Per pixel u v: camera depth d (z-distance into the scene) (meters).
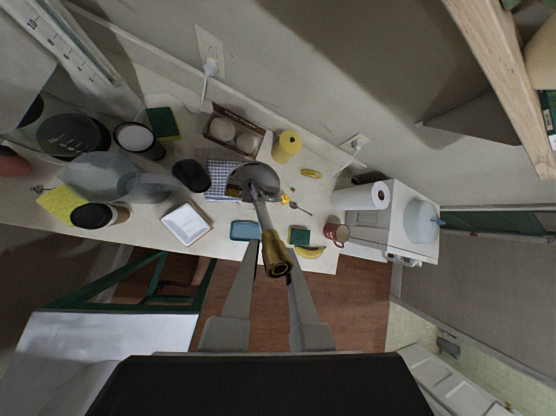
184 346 0.415
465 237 1.608
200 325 1.153
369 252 0.854
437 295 1.667
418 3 0.220
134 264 0.629
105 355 0.349
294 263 0.104
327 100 0.435
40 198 0.316
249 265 0.088
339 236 0.646
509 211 0.794
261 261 0.534
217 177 0.447
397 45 0.276
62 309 0.335
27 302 0.502
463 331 1.408
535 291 1.130
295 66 0.365
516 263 1.256
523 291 1.181
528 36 0.216
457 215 1.099
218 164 0.451
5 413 0.276
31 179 0.330
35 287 0.515
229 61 0.394
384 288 2.083
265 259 0.088
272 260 0.084
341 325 1.712
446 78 0.304
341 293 1.756
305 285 0.090
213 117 0.510
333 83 0.381
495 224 1.068
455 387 1.597
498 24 0.112
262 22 0.296
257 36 0.322
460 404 1.426
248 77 0.428
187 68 0.415
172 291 1.104
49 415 0.253
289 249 0.117
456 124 0.339
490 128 0.283
